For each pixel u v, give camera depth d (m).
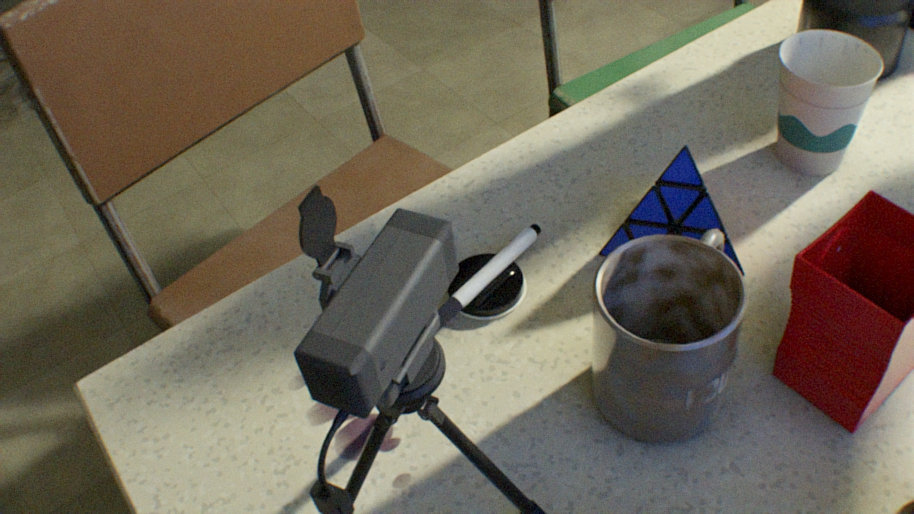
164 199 1.841
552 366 0.531
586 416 0.503
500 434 0.501
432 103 1.986
